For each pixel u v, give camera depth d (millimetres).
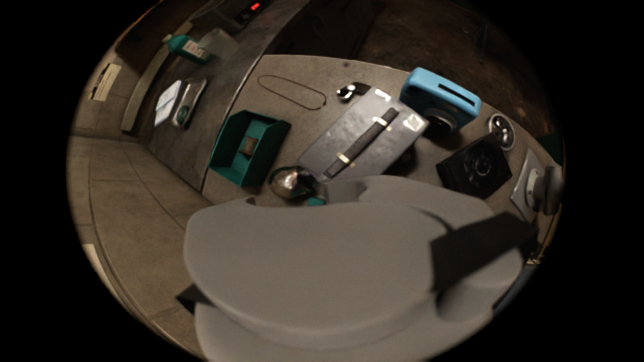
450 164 238
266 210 54
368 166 213
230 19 394
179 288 138
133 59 353
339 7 618
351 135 220
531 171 195
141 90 510
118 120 475
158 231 228
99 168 240
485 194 213
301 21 506
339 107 361
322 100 372
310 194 372
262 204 405
